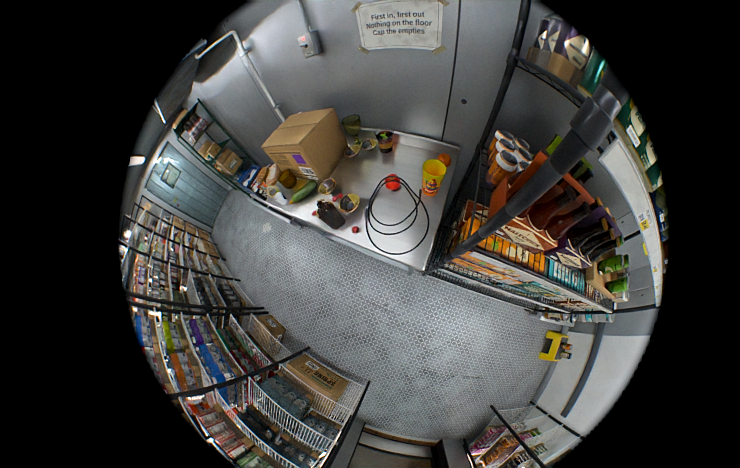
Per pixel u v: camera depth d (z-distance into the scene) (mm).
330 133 524
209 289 761
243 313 913
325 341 1179
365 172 634
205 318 459
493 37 111
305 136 416
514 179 276
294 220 1435
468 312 1179
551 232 239
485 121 412
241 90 384
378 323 1217
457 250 394
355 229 529
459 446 511
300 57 282
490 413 732
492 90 286
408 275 1329
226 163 1082
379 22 158
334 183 593
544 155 163
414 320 1204
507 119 353
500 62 180
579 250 224
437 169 510
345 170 649
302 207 608
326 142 529
